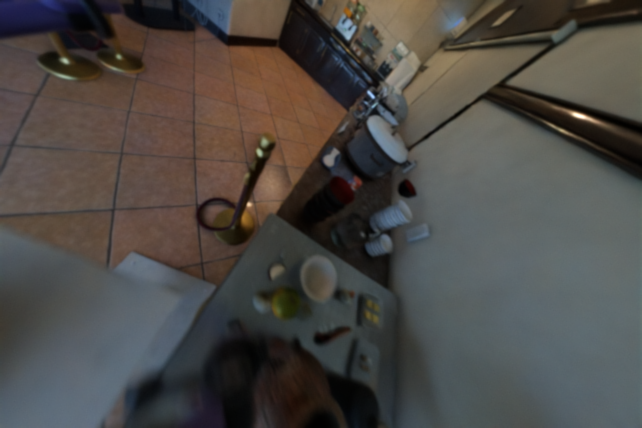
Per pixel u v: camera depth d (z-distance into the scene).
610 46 0.507
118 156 0.956
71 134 0.854
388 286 0.762
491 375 0.345
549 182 0.466
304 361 0.281
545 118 0.568
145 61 1.343
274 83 2.467
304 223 0.642
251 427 0.098
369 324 0.532
